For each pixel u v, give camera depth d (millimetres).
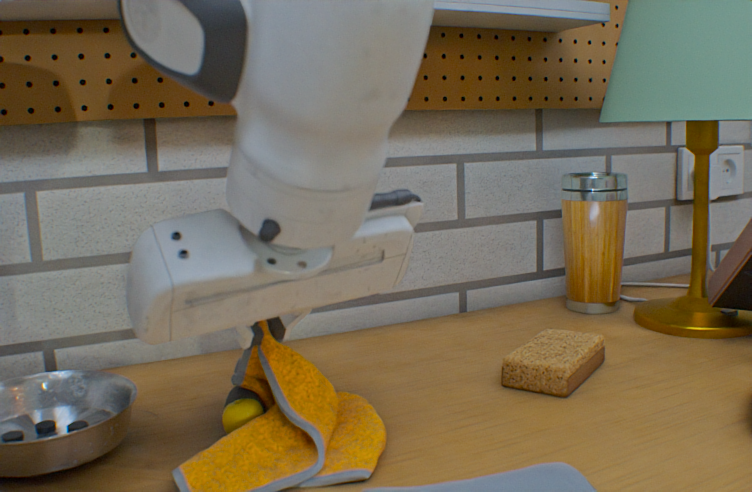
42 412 558
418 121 834
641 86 707
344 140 344
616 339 748
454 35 813
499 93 850
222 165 740
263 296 452
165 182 716
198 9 318
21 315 670
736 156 1073
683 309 778
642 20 716
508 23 797
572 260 857
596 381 626
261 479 449
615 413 552
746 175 1107
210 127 729
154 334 424
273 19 310
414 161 838
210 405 603
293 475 454
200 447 519
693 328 736
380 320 845
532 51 863
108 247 699
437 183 855
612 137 968
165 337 433
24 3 543
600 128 957
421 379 653
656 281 1017
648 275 1033
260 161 358
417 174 842
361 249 465
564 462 474
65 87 640
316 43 304
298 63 312
